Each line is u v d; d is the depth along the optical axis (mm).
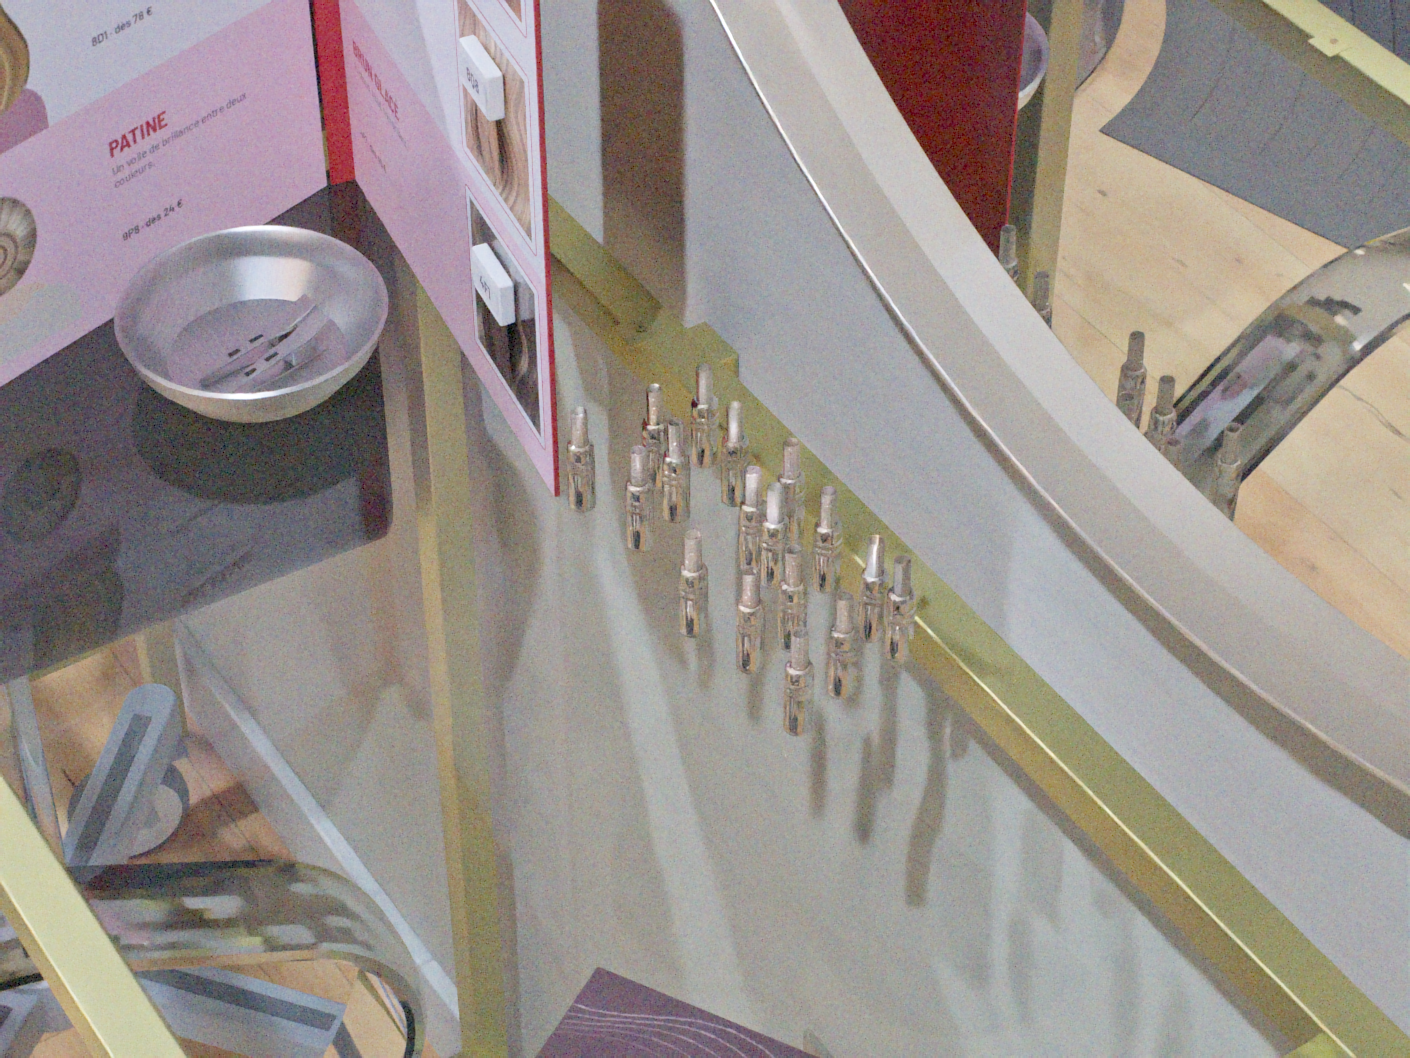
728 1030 906
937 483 1111
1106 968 1141
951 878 1225
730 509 1271
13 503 1360
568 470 1101
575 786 1557
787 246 1141
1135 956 1119
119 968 960
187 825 2061
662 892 1508
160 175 1177
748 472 1067
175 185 1186
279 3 1183
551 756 1571
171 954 1148
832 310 1130
